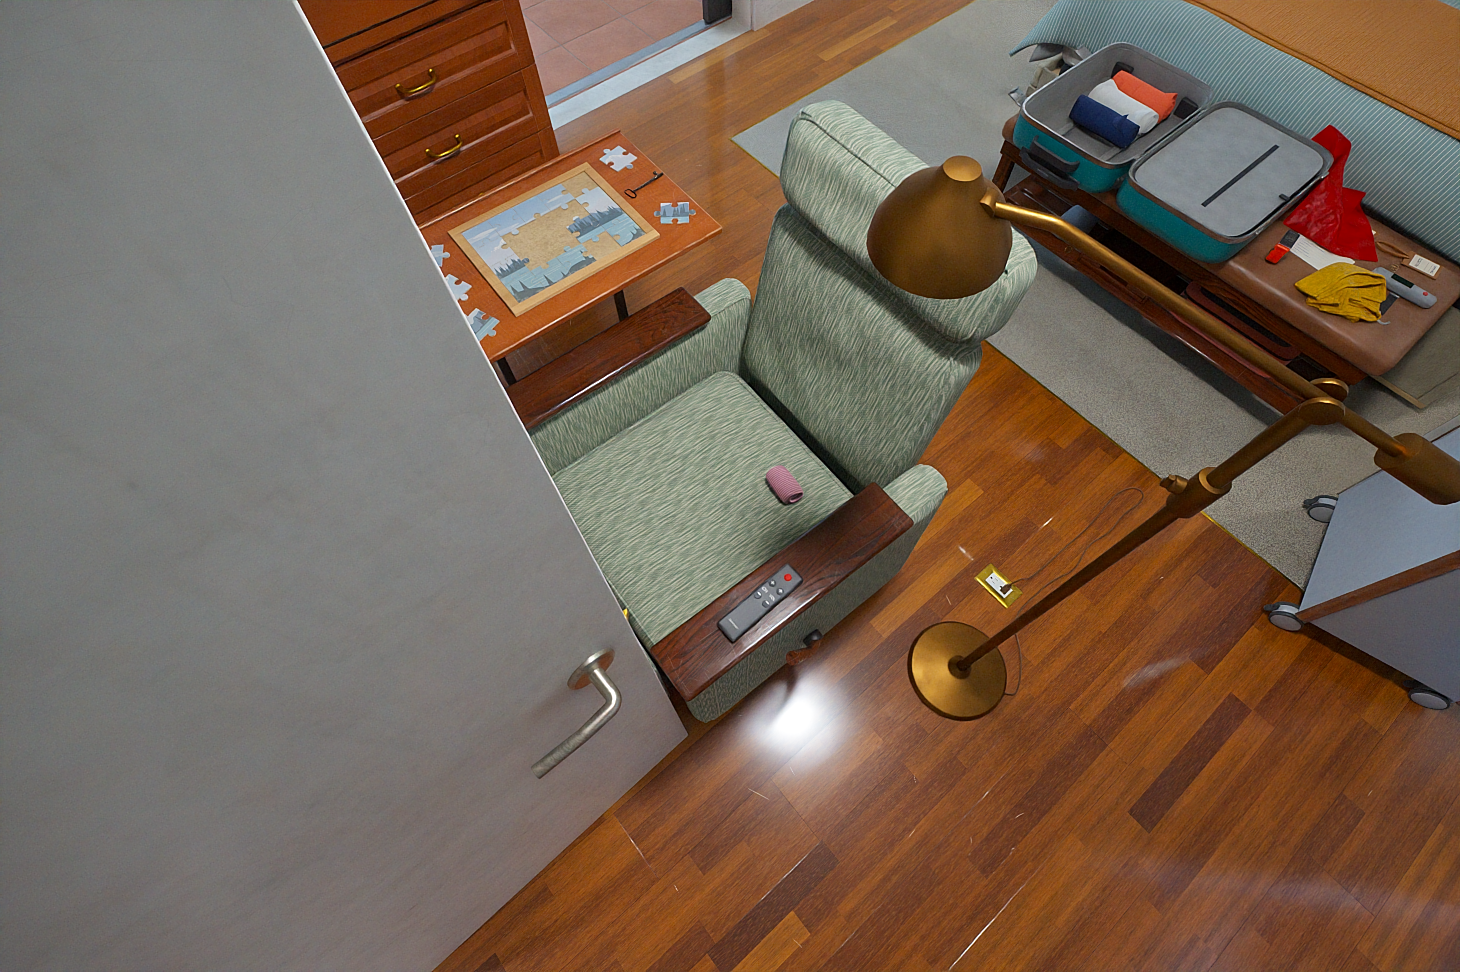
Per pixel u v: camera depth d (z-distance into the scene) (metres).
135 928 0.482
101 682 0.310
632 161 1.606
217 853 0.489
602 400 1.486
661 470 1.530
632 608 1.405
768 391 1.771
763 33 3.001
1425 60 1.852
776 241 1.358
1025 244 1.031
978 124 2.714
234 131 0.202
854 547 1.251
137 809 0.391
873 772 1.656
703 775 1.657
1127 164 1.794
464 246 1.479
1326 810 1.608
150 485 0.261
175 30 0.178
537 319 1.398
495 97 2.037
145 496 0.262
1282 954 1.484
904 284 0.694
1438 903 1.523
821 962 1.486
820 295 1.320
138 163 0.192
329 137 0.221
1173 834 1.589
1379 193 1.807
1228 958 1.482
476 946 1.506
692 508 1.494
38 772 0.321
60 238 0.191
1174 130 1.841
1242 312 1.833
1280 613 1.760
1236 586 1.855
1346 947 1.488
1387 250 1.770
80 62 0.170
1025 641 1.794
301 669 0.407
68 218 0.190
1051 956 1.487
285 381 0.270
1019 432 2.079
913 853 1.578
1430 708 1.708
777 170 2.607
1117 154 1.946
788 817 1.614
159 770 0.381
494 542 0.458
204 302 0.229
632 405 1.569
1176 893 1.537
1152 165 1.788
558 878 1.563
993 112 2.746
